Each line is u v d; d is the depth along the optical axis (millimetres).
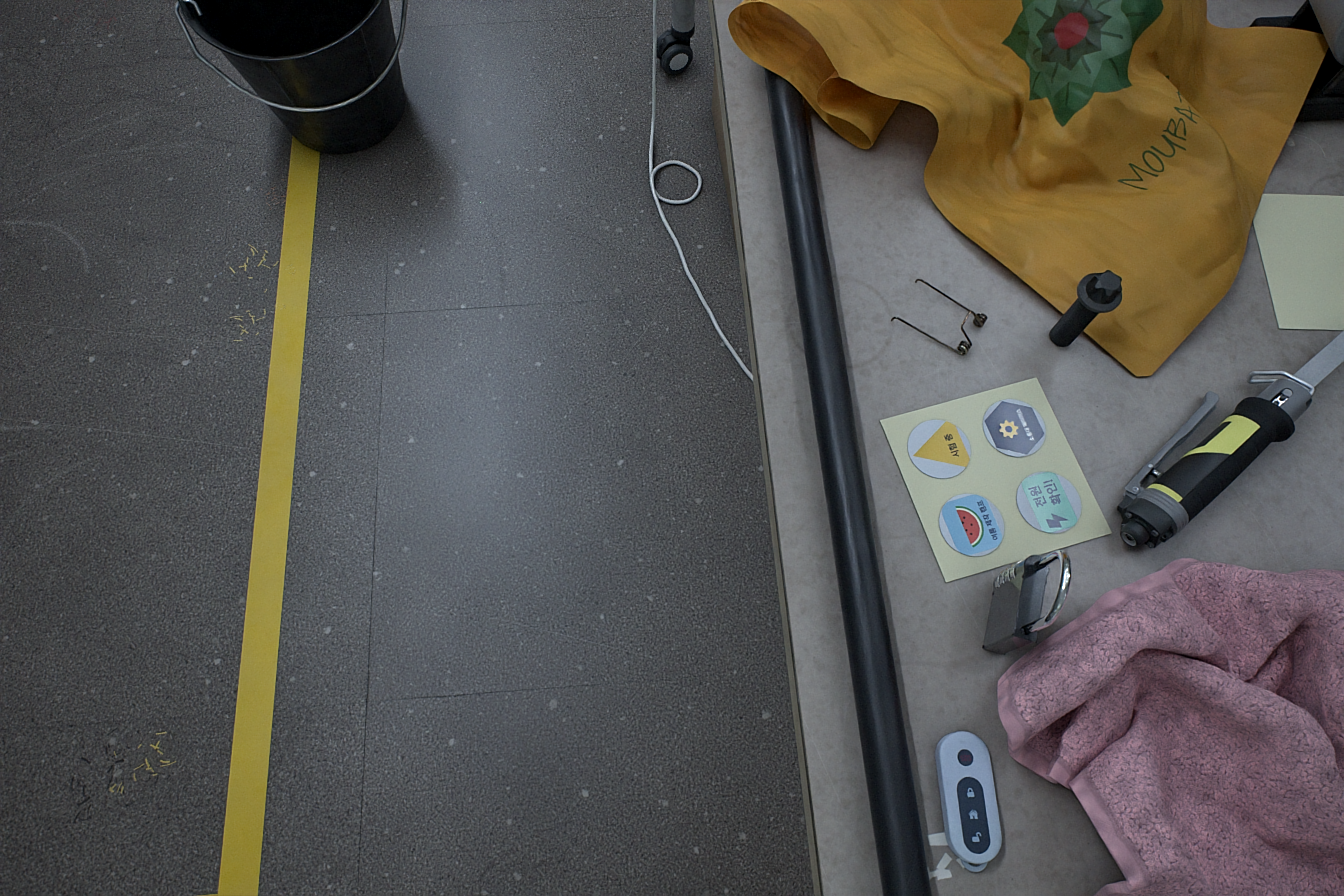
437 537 1280
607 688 1206
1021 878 474
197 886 1115
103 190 1494
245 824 1141
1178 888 434
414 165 1517
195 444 1330
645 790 1159
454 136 1540
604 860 1129
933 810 486
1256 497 553
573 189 1501
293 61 1282
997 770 494
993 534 541
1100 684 464
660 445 1334
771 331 593
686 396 1364
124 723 1185
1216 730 484
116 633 1228
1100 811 451
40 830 1137
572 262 1449
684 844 1136
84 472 1313
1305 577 508
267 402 1355
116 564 1263
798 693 509
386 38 1383
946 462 558
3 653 1217
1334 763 446
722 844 1137
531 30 1628
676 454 1329
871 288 605
